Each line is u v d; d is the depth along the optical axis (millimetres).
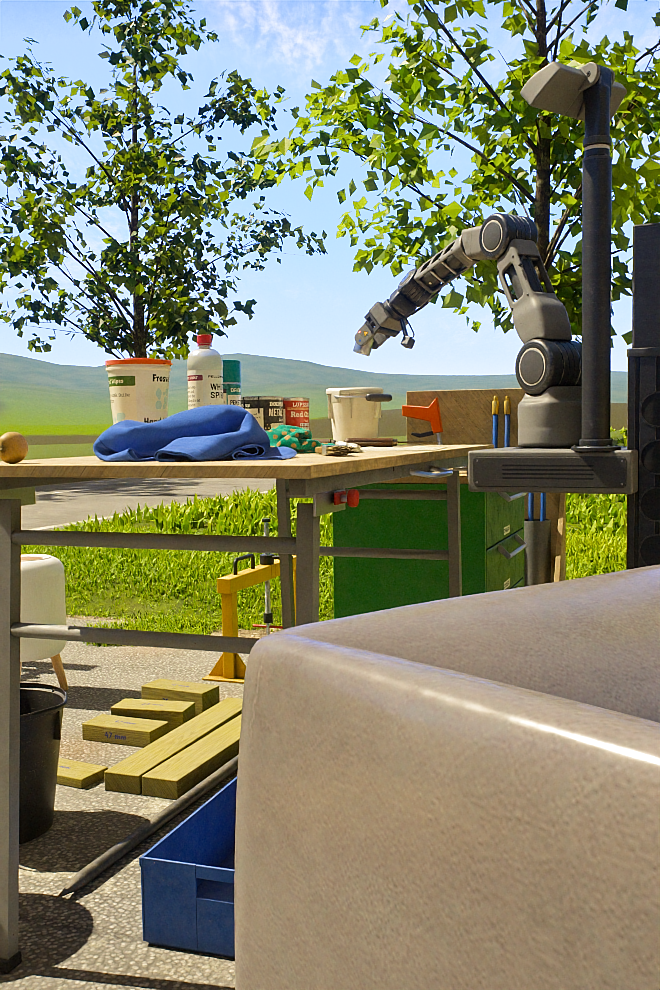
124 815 2159
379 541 2588
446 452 1935
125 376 1766
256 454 1481
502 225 2056
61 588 3135
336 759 522
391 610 659
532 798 417
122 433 1497
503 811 429
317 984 539
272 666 575
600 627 698
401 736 483
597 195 1769
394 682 499
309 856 542
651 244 1811
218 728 2622
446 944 457
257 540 1391
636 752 387
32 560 3077
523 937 420
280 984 569
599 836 390
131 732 2625
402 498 2366
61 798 2264
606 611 721
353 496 1391
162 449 1441
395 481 2561
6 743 1539
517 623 670
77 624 4289
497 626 660
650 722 414
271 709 572
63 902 1765
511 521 2841
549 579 3535
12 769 1545
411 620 645
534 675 631
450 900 455
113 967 1549
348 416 2331
